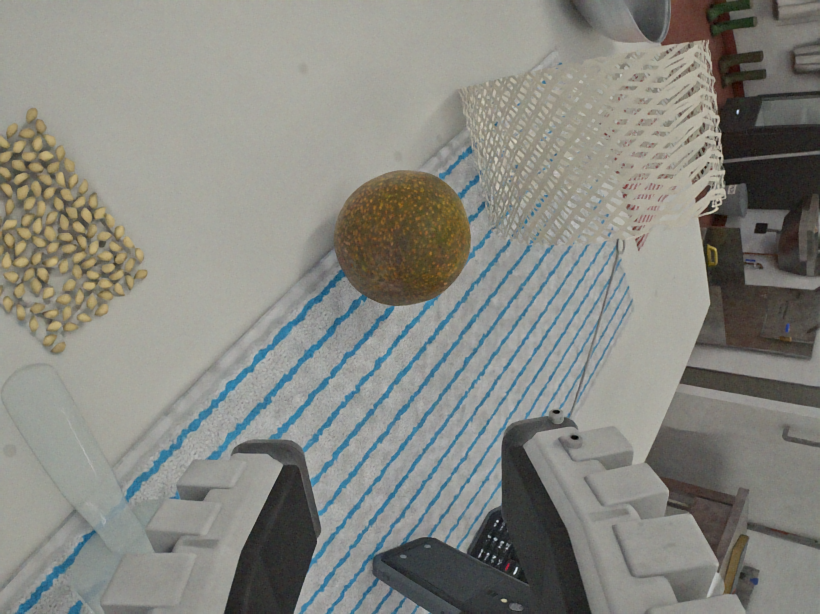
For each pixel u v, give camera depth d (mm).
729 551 1547
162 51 219
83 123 201
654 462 2302
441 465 388
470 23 361
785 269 3138
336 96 290
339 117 294
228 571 63
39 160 190
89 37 195
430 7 332
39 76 184
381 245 240
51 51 185
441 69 346
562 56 453
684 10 3193
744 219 3732
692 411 1896
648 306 655
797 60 3558
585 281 512
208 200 247
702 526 1649
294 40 266
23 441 197
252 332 268
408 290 254
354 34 293
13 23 172
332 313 303
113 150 212
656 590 53
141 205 224
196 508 73
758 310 3001
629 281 601
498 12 382
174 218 236
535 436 84
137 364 232
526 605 290
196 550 66
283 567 75
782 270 3168
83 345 213
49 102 189
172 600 57
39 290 194
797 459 1680
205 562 64
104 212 209
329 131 290
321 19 276
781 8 3359
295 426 293
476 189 379
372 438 336
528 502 74
